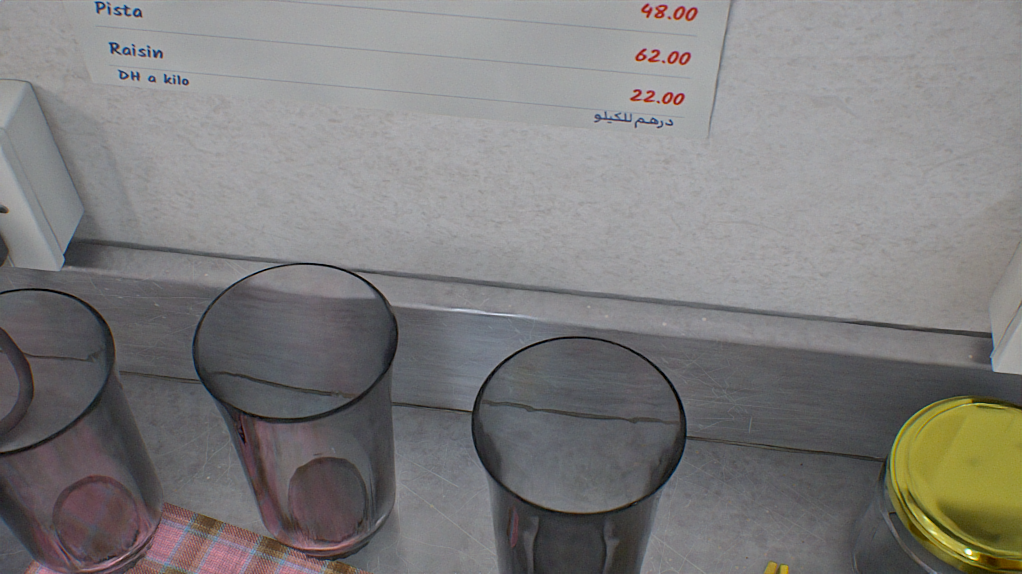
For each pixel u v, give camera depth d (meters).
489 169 0.520
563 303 0.568
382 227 0.561
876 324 0.568
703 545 0.590
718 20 0.438
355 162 0.528
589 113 0.484
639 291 0.573
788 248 0.534
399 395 0.633
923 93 0.454
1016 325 0.497
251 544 0.591
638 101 0.475
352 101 0.497
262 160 0.536
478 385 0.615
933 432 0.522
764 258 0.541
